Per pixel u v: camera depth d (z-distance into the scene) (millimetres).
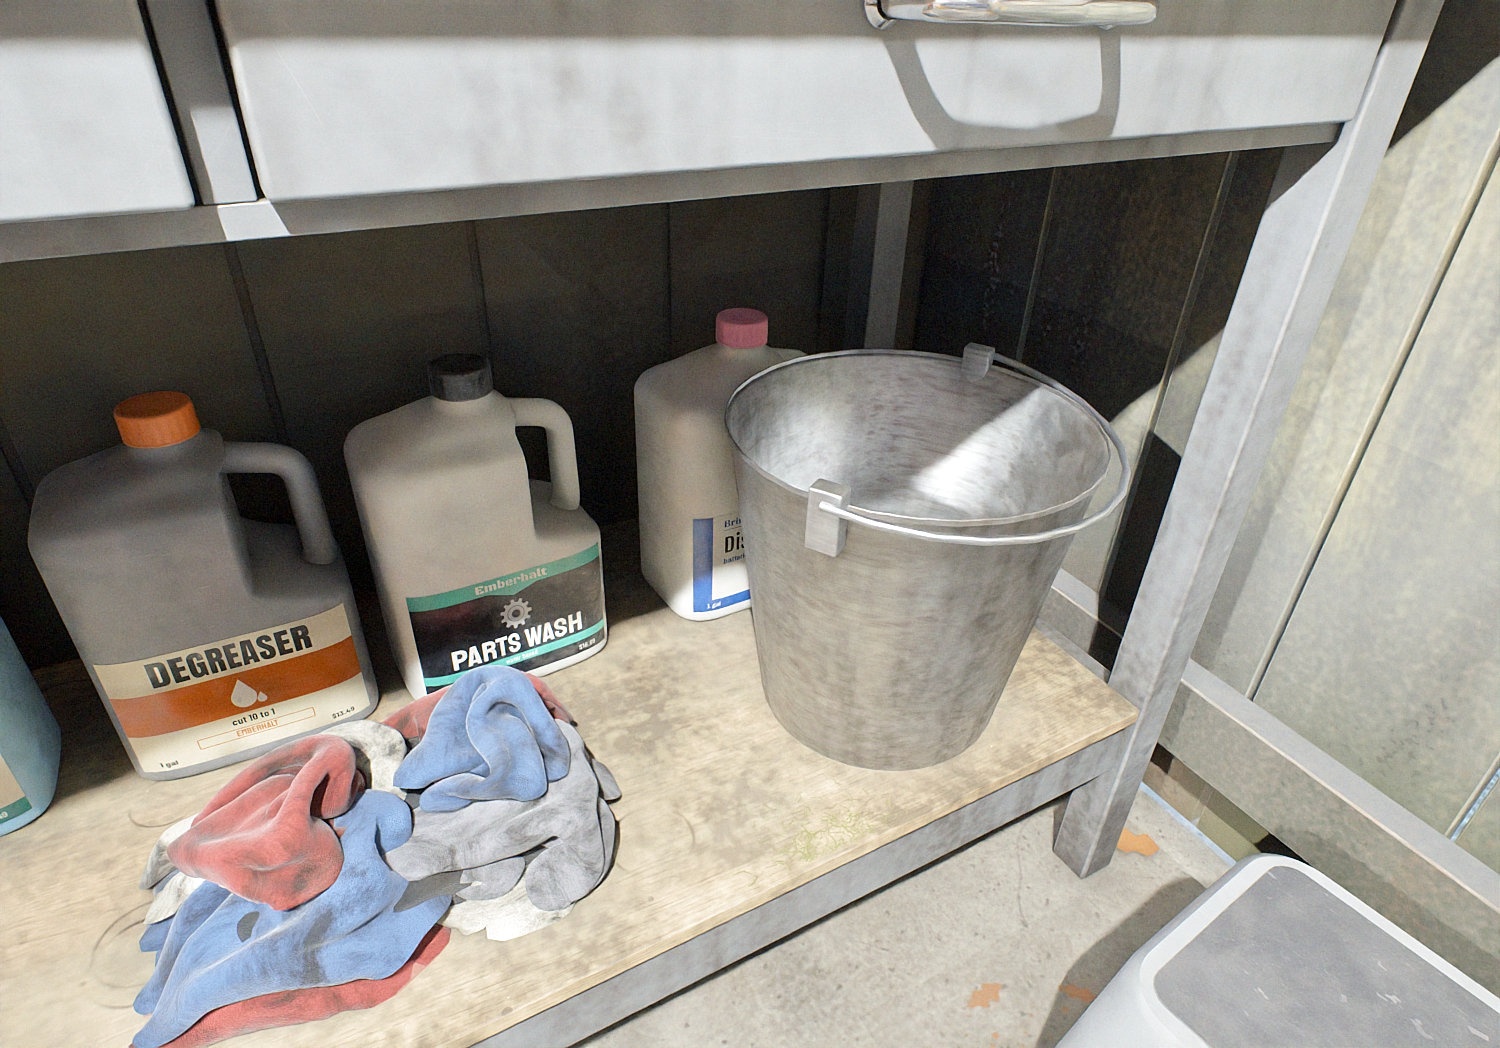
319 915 561
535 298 939
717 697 827
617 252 959
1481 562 702
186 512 625
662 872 671
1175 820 1048
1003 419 804
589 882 640
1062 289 986
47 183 263
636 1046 809
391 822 620
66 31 249
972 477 840
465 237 874
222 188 296
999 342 1088
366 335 873
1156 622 799
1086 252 947
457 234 869
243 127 321
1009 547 610
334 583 723
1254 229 789
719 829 706
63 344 755
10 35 244
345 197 304
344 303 849
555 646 825
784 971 874
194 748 709
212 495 635
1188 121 485
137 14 256
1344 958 665
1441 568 728
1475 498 695
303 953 551
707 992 853
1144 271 893
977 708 740
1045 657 894
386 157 303
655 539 906
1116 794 902
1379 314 721
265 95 279
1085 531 1045
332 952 561
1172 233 857
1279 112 518
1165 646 797
